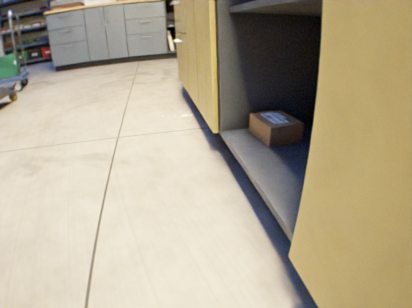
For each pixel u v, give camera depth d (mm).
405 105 160
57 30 3179
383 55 171
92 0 3230
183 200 690
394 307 173
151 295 430
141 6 3274
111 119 1320
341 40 215
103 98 1745
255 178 577
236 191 718
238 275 467
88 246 539
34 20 5482
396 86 165
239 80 770
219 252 523
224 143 1002
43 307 390
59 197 709
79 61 3438
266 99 813
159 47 3578
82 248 533
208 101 864
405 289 164
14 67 2284
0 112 1657
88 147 1017
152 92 1811
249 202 671
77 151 987
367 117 201
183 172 820
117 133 1139
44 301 402
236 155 695
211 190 727
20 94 2203
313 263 313
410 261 161
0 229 573
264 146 721
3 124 1383
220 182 762
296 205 484
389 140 180
